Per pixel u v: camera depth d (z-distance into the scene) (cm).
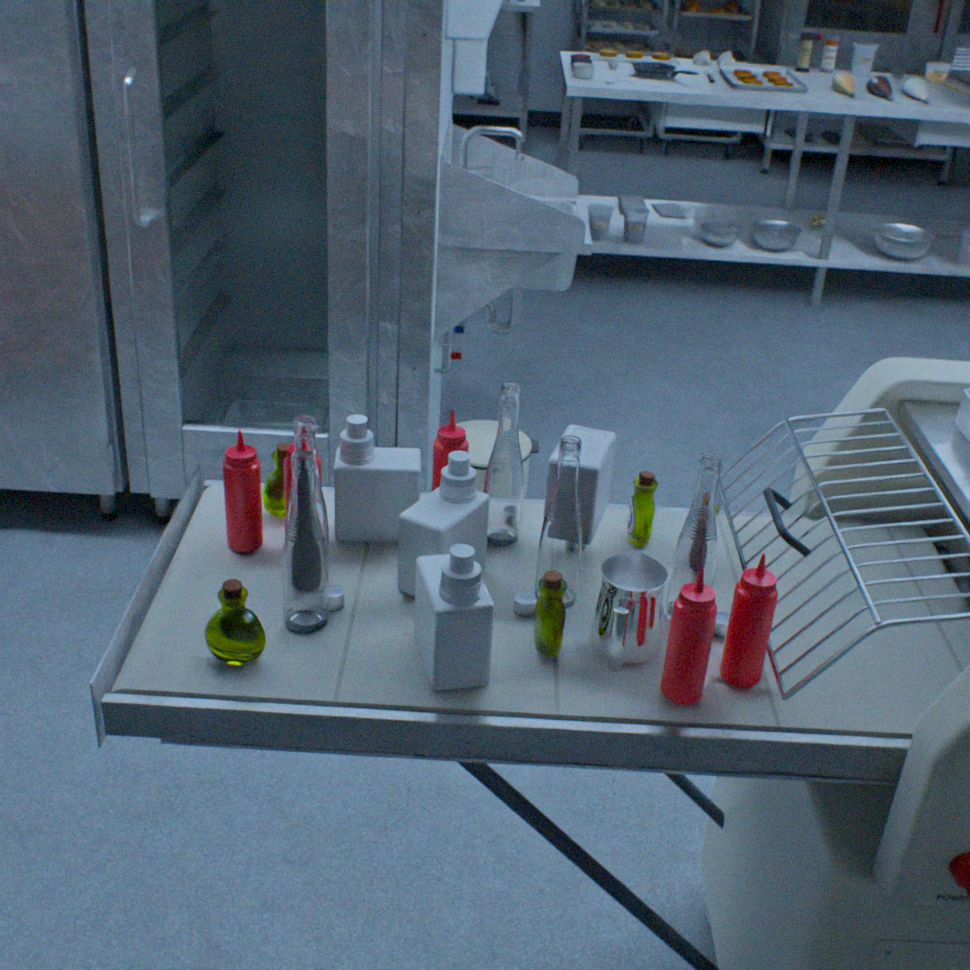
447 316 321.8
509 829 247.5
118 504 354.2
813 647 138.1
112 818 243.8
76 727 267.3
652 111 539.5
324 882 232.3
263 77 349.3
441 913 227.2
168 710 138.6
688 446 409.0
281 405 358.5
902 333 517.9
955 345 508.9
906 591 167.7
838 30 706.9
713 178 740.2
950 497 180.9
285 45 344.9
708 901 215.2
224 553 166.8
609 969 217.8
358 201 287.7
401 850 240.7
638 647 148.2
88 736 265.0
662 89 499.1
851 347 499.6
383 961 216.7
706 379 461.0
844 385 463.5
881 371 181.0
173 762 259.3
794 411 439.3
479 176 301.4
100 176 291.9
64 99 277.5
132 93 276.5
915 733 134.7
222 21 342.0
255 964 214.5
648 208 588.7
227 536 166.6
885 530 182.6
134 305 301.8
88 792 249.8
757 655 143.7
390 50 276.2
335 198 287.4
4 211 290.7
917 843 134.9
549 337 490.3
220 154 360.5
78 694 277.4
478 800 254.4
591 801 256.0
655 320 514.5
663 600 162.5
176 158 314.7
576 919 227.7
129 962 213.2
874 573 171.5
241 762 260.6
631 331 501.4
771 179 746.7
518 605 156.7
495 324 342.5
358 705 140.3
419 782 258.2
